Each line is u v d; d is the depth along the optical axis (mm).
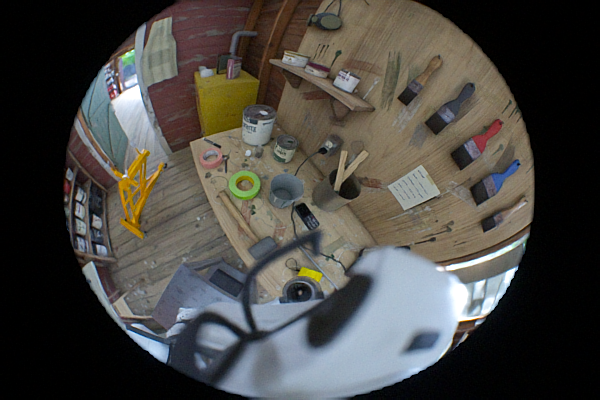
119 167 825
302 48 418
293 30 434
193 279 359
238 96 828
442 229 328
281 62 407
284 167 704
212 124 910
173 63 490
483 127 114
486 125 101
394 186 459
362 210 641
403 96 269
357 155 538
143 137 1274
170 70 518
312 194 670
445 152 259
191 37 360
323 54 380
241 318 71
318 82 345
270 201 574
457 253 267
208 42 523
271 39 502
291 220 576
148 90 525
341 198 515
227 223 485
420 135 307
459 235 263
